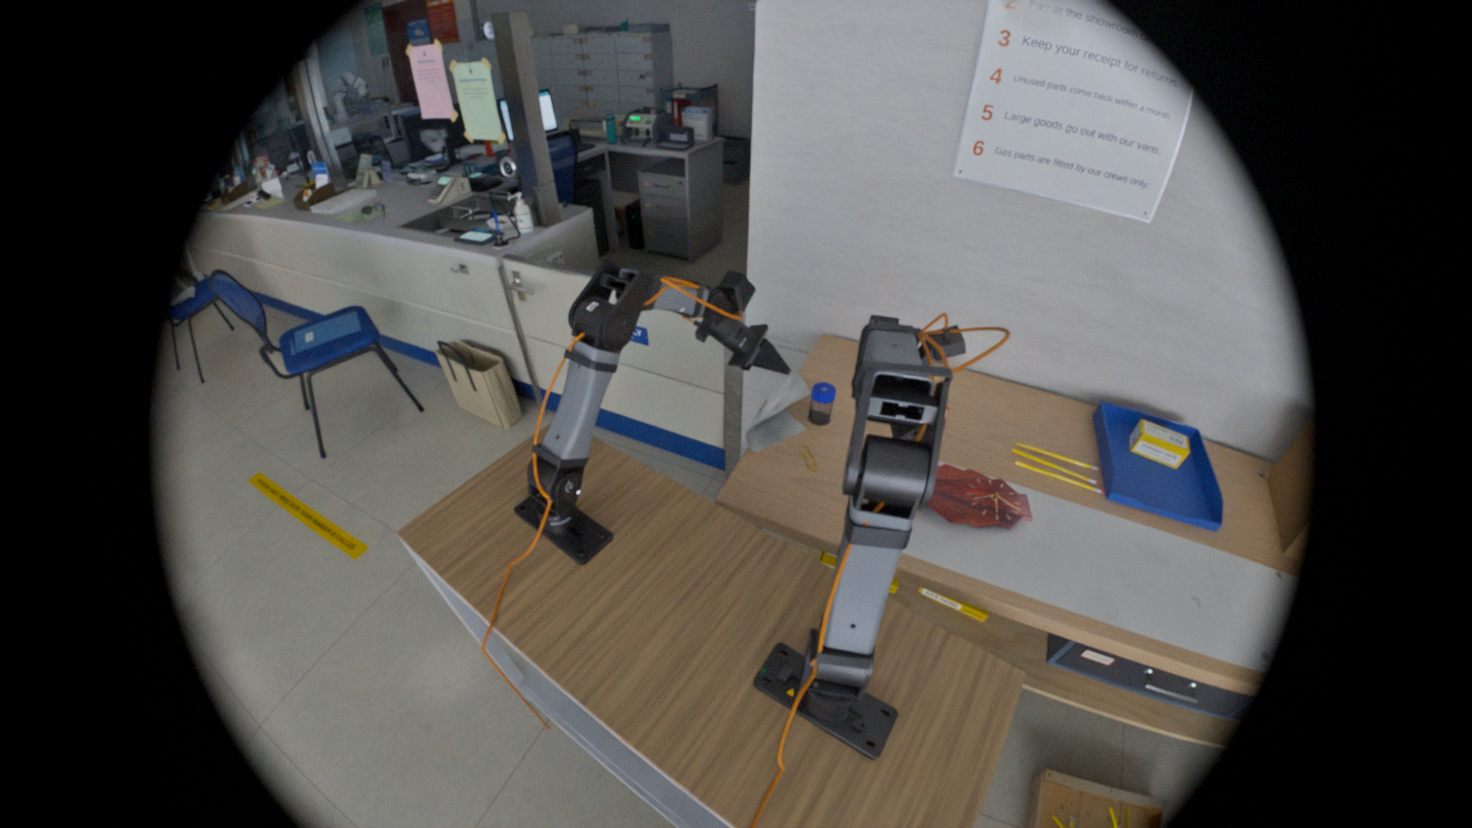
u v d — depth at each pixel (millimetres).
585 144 3236
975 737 633
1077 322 1141
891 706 658
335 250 2353
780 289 1438
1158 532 927
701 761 615
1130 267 1014
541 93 3117
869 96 1036
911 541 916
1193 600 811
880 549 509
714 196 3639
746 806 577
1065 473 1047
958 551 900
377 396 2486
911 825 558
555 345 2048
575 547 840
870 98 1038
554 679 687
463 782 1255
